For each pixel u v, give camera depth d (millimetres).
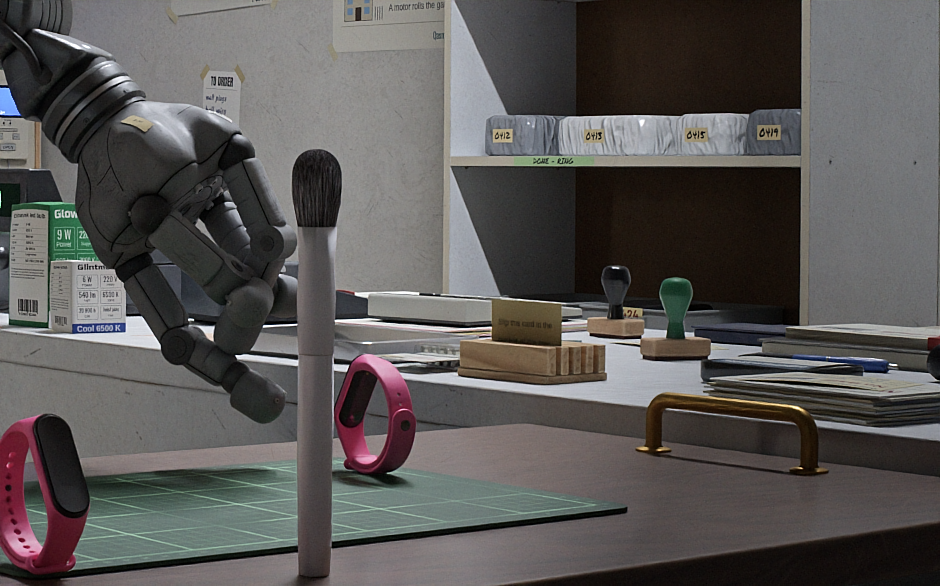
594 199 4359
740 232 4053
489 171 4276
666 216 4203
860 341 1761
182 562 973
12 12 1307
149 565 964
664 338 1815
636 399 1492
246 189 1271
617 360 1807
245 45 5315
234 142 1275
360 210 4962
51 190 2438
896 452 1285
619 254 4303
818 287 3531
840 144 3560
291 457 1343
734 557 1006
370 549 1014
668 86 4201
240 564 974
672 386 1584
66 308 2085
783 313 3969
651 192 4235
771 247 3993
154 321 1298
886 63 3625
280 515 1097
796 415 1279
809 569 1035
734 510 1131
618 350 1910
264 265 1269
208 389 1848
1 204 2463
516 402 1549
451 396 1604
